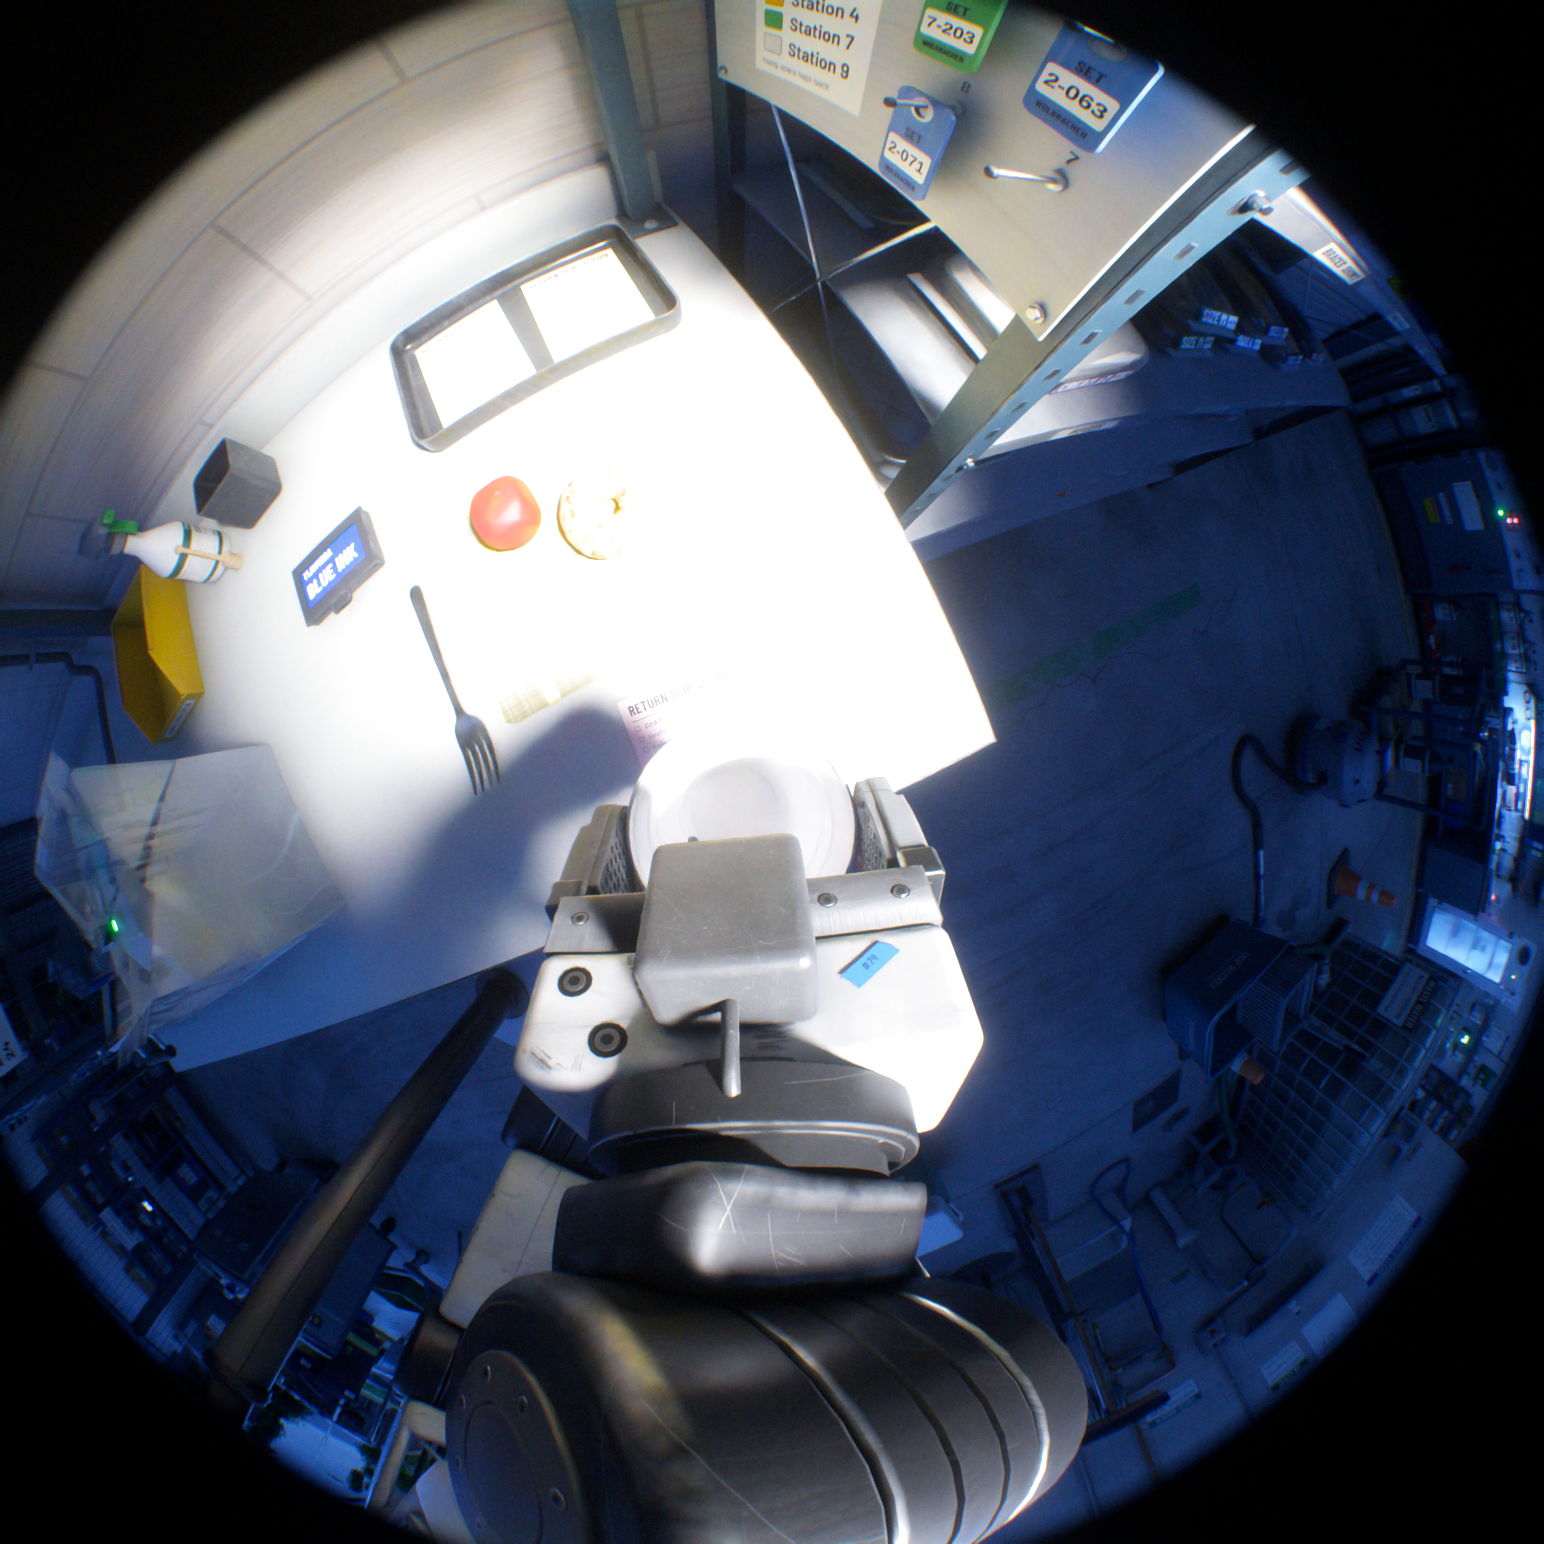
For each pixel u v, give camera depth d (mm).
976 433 315
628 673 419
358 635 411
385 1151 328
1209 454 884
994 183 114
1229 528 1192
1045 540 1235
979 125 79
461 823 439
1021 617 1271
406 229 225
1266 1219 930
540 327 357
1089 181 71
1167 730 1314
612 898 129
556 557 402
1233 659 1271
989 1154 1573
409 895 451
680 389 378
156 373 141
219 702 419
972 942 1415
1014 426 361
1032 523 1228
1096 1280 1414
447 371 363
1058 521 1224
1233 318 212
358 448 379
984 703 1309
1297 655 1256
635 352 371
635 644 414
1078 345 182
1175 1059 1530
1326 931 1463
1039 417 358
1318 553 1172
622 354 371
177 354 148
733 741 202
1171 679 1289
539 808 436
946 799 1349
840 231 323
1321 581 1193
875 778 173
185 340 142
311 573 382
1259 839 1339
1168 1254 1255
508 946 457
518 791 434
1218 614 1248
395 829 440
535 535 399
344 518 392
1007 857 1375
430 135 114
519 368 366
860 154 157
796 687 420
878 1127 73
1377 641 1212
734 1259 54
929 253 326
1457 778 951
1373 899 1105
